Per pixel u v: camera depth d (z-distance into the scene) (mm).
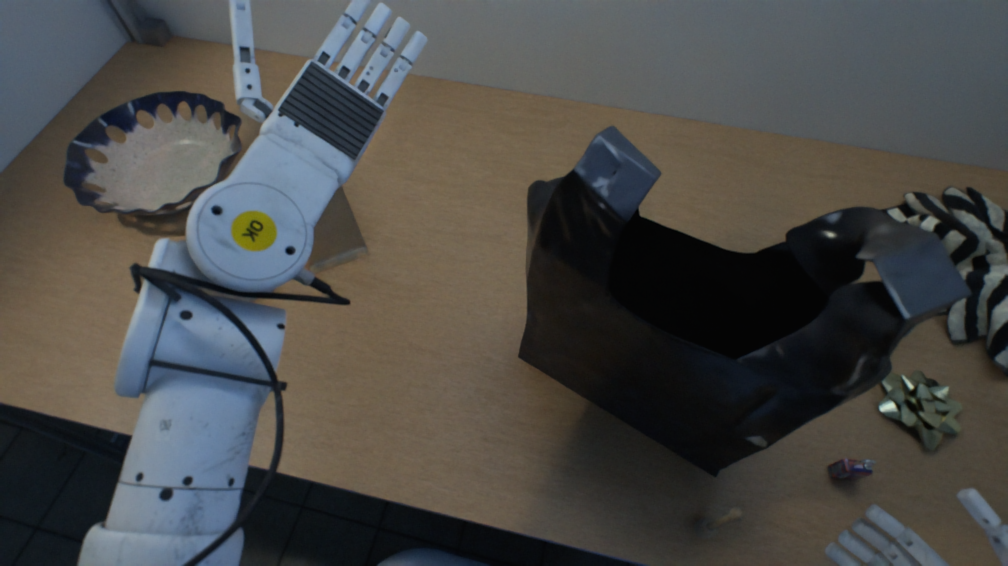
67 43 967
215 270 370
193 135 927
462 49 970
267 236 390
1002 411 706
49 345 739
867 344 381
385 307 776
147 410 361
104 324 757
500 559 1306
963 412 705
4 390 705
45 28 925
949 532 630
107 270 803
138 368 355
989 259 776
